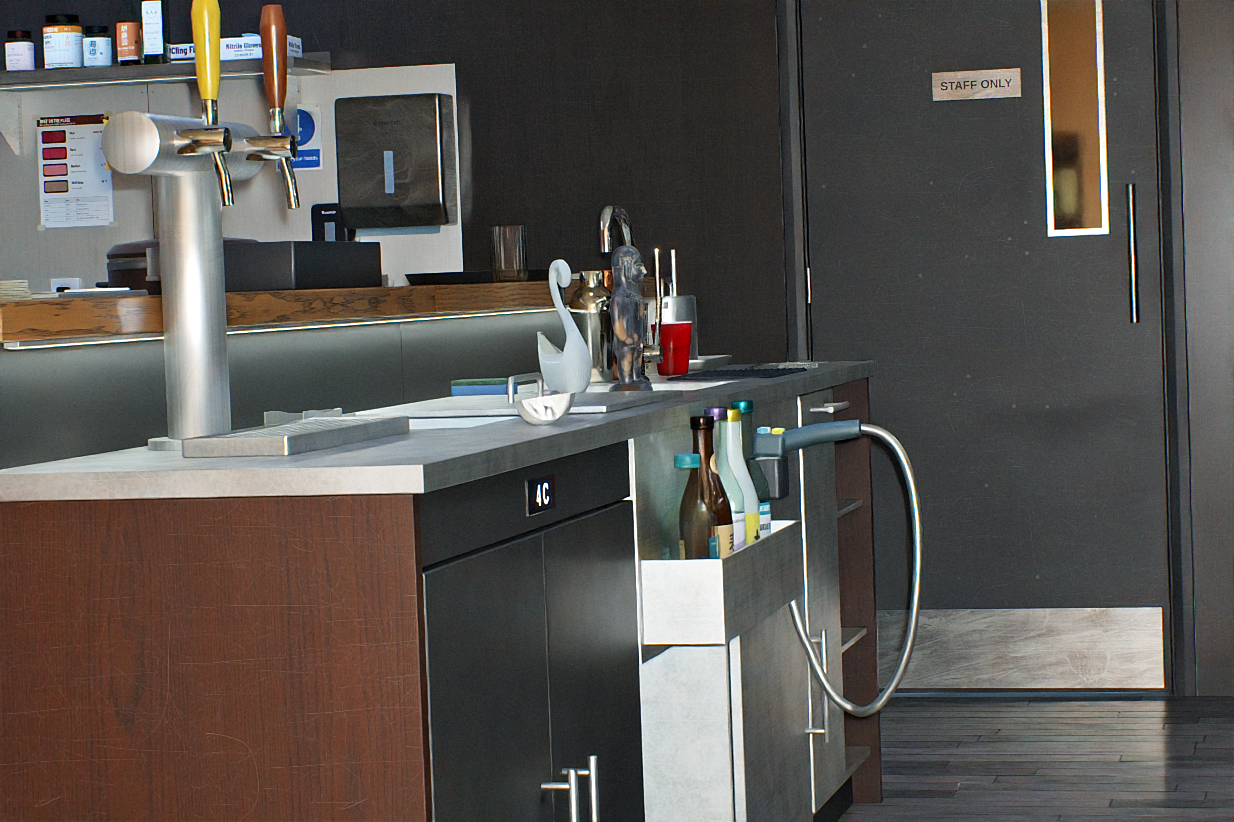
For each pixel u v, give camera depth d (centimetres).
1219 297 716.6
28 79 759.2
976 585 736.5
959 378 734.7
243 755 307.6
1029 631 733.8
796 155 740.2
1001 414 732.6
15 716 313.7
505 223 759.4
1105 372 725.9
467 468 316.2
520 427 370.9
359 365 438.5
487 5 757.4
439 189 749.7
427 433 364.5
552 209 756.1
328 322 413.4
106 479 309.6
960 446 735.6
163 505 308.2
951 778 620.0
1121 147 722.0
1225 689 721.4
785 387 497.3
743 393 462.4
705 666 459.6
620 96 750.2
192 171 346.6
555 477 356.6
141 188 783.1
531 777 341.4
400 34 763.5
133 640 309.9
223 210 777.8
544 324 540.7
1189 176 716.8
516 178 758.0
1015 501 733.0
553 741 351.2
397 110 751.2
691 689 460.4
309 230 772.3
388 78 764.8
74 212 788.1
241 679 307.2
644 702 462.3
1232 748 644.8
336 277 431.7
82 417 341.9
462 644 316.2
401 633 302.6
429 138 749.5
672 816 462.2
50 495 311.3
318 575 304.5
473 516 322.8
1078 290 726.4
